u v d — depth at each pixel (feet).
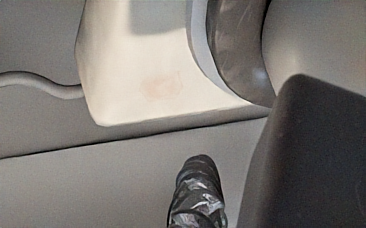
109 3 1.580
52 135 2.104
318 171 0.362
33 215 2.037
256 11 1.554
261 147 0.397
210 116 2.291
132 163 2.184
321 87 0.376
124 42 1.585
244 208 0.404
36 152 2.129
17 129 2.040
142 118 1.755
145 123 2.207
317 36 1.414
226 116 2.318
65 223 2.050
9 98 1.952
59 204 2.070
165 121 2.233
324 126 0.369
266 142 0.382
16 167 2.086
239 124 2.339
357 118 0.373
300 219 0.353
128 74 1.639
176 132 2.271
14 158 2.098
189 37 1.615
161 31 1.585
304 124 0.368
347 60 1.365
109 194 2.122
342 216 0.356
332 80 1.384
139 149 2.210
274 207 0.354
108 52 1.620
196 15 1.567
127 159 2.185
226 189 2.226
